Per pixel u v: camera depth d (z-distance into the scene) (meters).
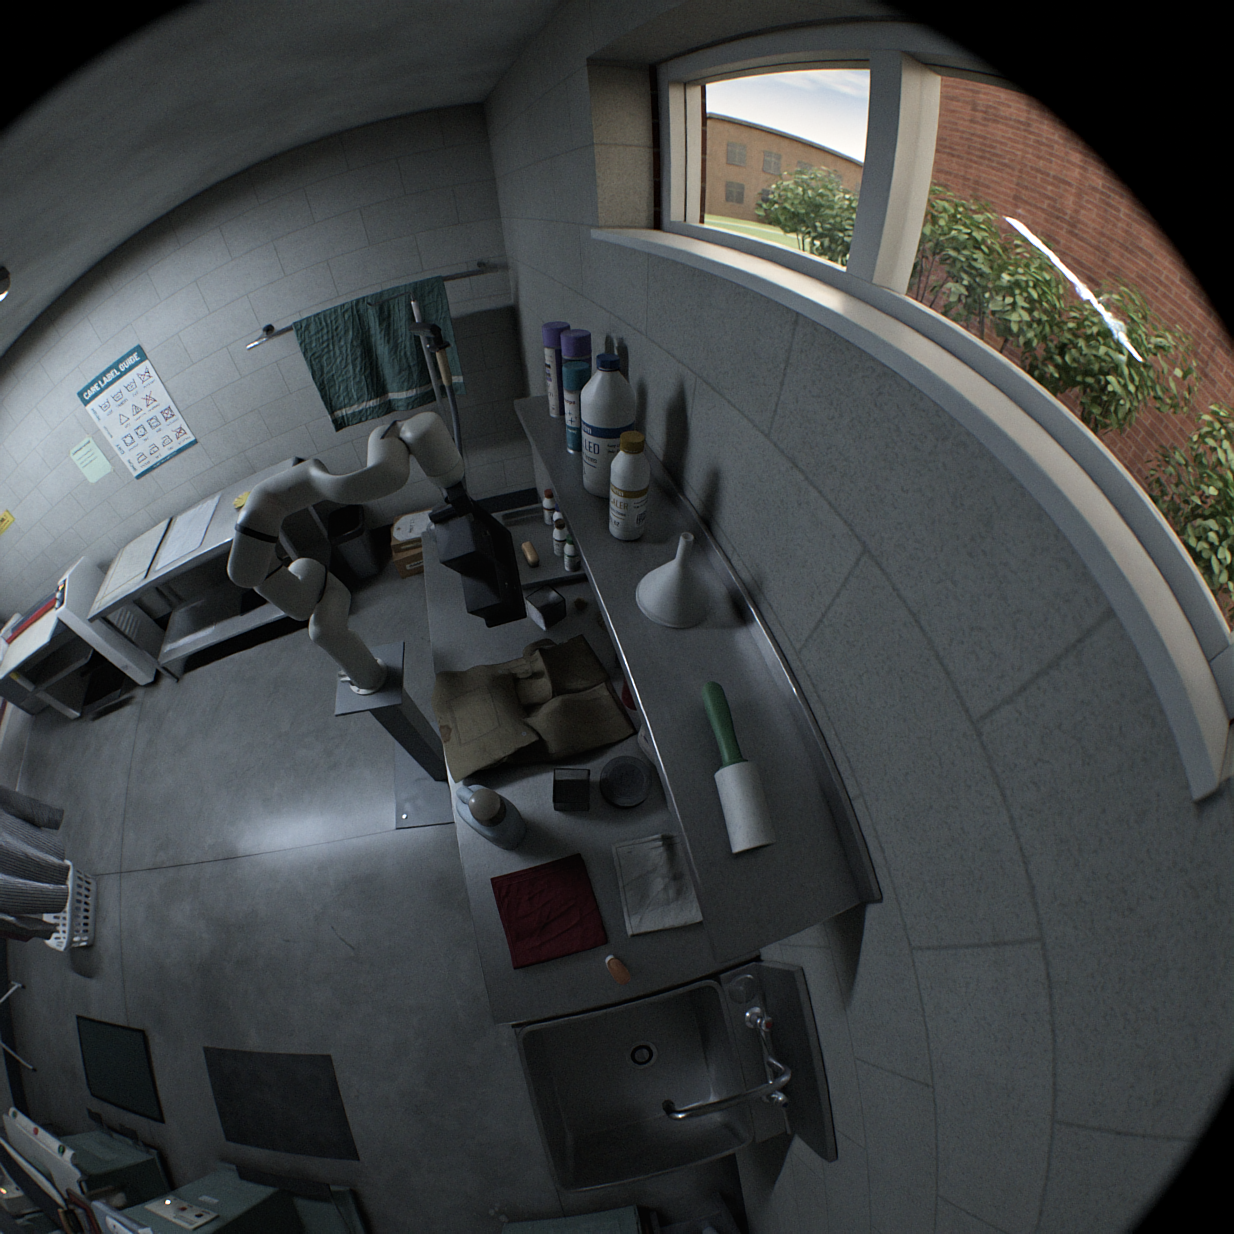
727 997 0.779
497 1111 1.354
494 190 1.022
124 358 1.081
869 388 0.260
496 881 0.942
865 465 0.310
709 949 0.831
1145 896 0.078
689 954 0.832
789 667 0.556
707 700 0.548
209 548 1.721
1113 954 0.095
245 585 0.740
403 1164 1.235
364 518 2.486
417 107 0.549
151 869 1.914
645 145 0.369
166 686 2.495
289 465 1.951
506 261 1.362
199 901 1.824
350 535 2.300
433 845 1.887
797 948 0.645
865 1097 0.397
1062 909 0.157
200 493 1.967
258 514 0.629
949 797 0.300
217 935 1.742
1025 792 0.207
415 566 2.551
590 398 0.607
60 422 1.123
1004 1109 0.147
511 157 0.715
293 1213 0.995
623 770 0.995
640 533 0.719
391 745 2.119
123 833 2.028
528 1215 1.098
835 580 0.416
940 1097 0.246
